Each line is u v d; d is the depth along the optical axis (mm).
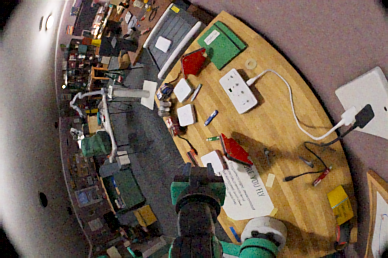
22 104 655
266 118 284
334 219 159
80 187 3750
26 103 796
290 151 253
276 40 227
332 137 186
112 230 3559
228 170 361
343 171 164
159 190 2231
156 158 2128
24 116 747
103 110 1747
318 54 116
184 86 412
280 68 246
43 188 1092
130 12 1030
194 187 148
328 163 192
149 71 2041
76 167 3966
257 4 149
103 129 1837
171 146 1833
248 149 319
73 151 4263
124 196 2401
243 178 333
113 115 3495
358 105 71
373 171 63
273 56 251
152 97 2003
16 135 487
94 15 2161
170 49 564
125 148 3085
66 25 1681
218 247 73
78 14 1711
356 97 69
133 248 2154
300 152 238
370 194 60
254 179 313
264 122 288
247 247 227
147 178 2469
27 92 787
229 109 342
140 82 2261
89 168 4545
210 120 375
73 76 3425
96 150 1342
